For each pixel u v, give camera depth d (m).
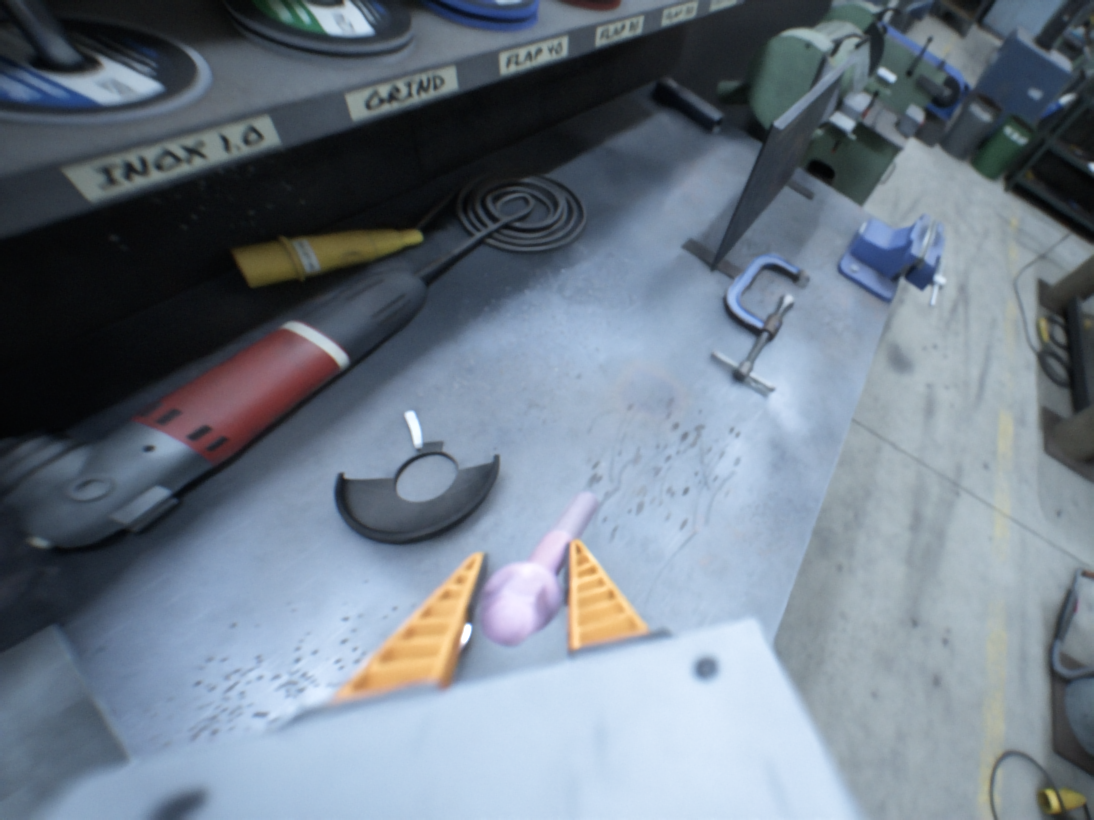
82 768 0.307
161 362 0.448
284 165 0.510
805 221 1.006
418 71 0.420
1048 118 3.988
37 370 0.412
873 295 0.945
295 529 0.416
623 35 0.653
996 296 2.855
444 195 0.685
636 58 0.992
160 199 0.433
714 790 0.089
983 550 1.730
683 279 0.771
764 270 0.862
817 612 1.375
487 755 0.092
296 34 0.365
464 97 0.667
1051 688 1.518
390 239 0.583
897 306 2.405
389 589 0.417
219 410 0.397
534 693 0.106
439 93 0.451
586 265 0.711
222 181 0.469
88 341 0.436
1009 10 7.535
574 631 0.142
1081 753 1.422
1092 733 1.403
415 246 0.620
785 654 1.279
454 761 0.090
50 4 0.317
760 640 0.129
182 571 0.376
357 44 0.384
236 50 0.354
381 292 0.512
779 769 0.094
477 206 0.680
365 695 0.112
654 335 0.684
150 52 0.322
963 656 1.468
